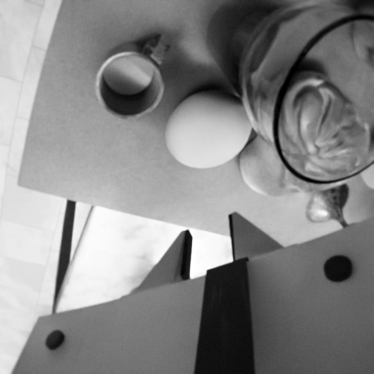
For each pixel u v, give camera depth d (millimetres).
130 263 575
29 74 1040
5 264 1629
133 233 526
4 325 2035
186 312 66
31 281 1763
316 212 391
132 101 242
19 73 1028
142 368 58
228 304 59
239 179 341
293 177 290
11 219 1439
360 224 63
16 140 1191
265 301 59
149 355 60
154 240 547
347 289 52
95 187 309
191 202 348
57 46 217
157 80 222
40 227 1510
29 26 934
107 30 218
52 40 213
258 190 319
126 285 618
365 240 59
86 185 305
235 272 68
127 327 70
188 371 53
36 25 939
